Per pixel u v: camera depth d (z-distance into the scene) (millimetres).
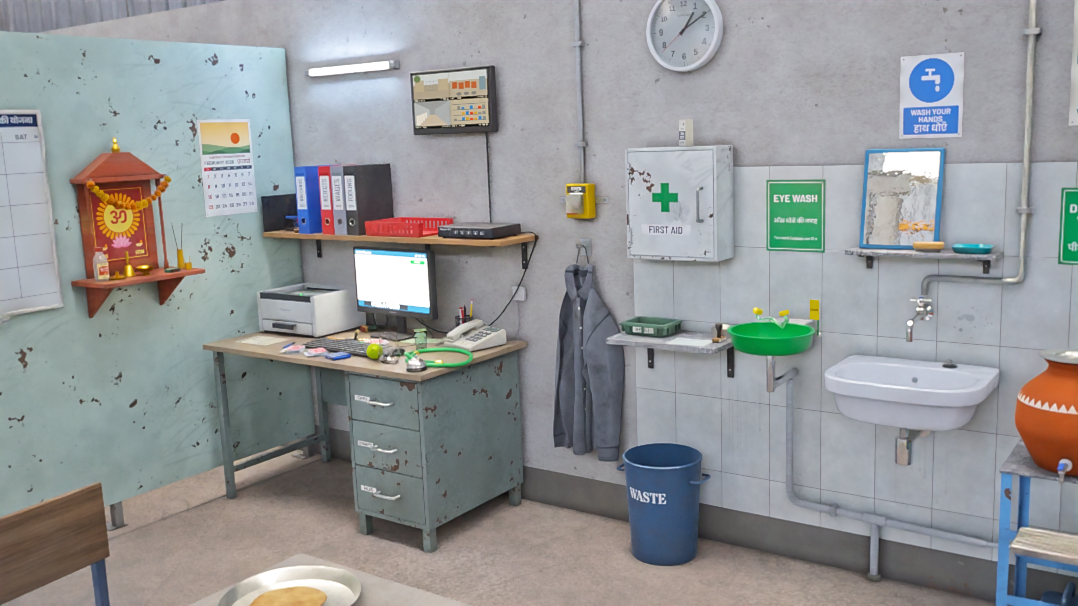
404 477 4002
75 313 4159
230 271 4788
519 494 4478
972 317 3303
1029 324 3206
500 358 4280
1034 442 2864
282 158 5003
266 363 5002
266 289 4973
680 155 3655
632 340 3776
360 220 4536
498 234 4139
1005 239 3207
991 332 3276
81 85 4118
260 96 4867
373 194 4600
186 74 4521
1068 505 3225
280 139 4985
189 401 4645
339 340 4423
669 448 3996
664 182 3710
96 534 2359
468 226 4202
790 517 3797
